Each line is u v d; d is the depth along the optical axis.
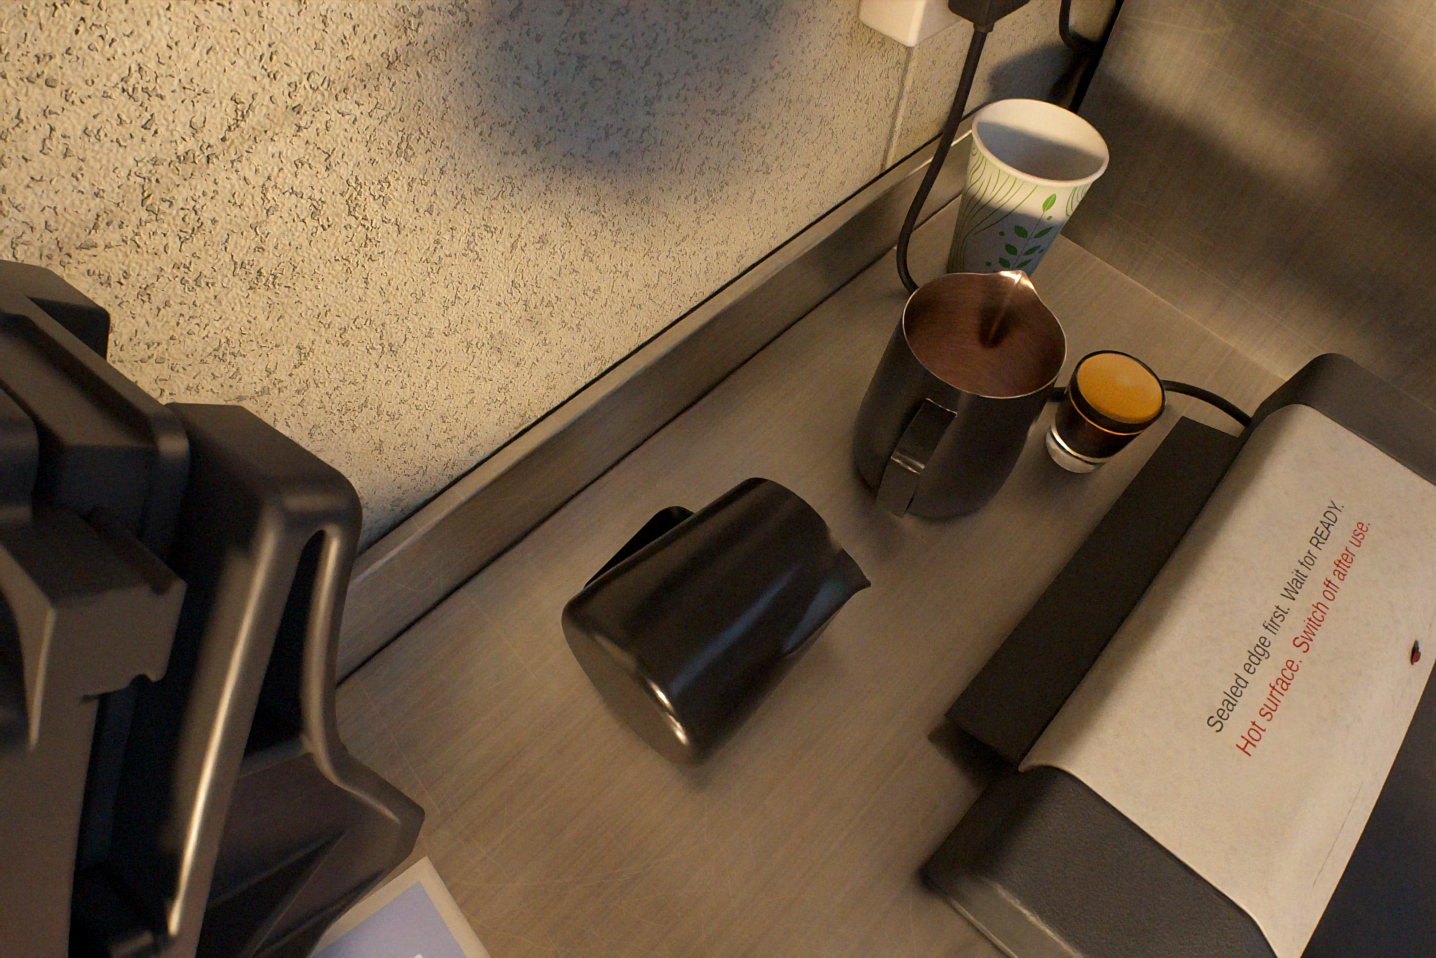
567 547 0.410
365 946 0.310
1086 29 0.594
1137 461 0.457
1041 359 0.388
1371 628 0.320
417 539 0.345
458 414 0.337
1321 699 0.304
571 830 0.341
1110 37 0.551
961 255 0.497
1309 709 0.301
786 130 0.384
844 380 0.476
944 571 0.414
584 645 0.320
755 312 0.450
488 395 0.344
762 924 0.325
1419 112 0.433
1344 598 0.329
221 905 0.102
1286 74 0.480
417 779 0.348
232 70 0.181
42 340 0.069
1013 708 0.349
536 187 0.287
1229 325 0.630
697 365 0.438
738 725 0.317
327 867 0.127
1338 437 0.378
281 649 0.080
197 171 0.190
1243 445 0.426
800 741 0.366
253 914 0.103
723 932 0.323
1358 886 0.308
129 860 0.073
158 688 0.070
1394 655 0.317
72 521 0.055
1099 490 0.445
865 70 0.400
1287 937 0.267
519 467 0.370
